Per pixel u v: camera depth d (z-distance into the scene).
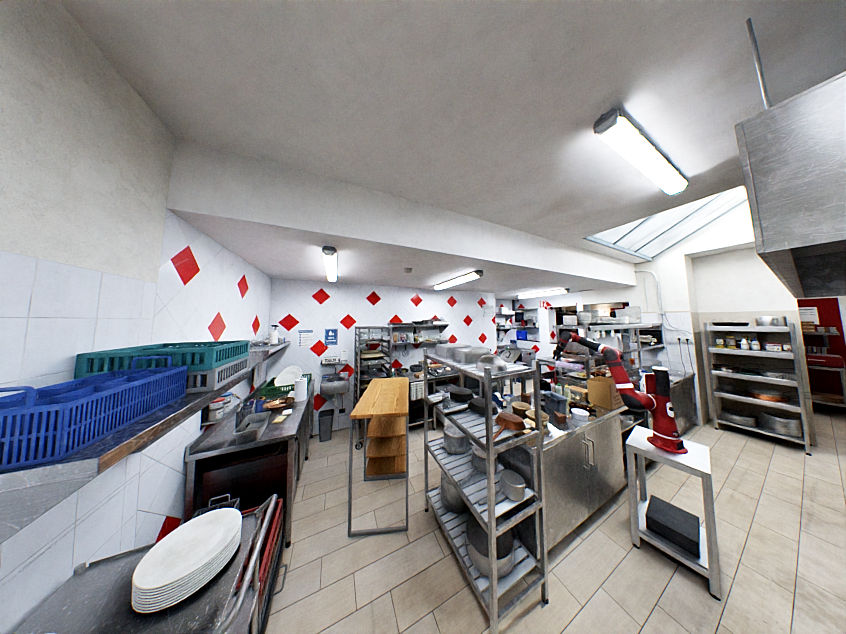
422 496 1.906
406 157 1.295
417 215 1.778
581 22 0.691
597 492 1.624
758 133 0.571
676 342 3.314
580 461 1.550
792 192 0.525
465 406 1.607
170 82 0.852
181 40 0.721
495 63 0.812
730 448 2.498
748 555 1.348
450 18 0.684
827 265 1.801
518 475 1.306
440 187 1.595
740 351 2.774
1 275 0.534
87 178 0.723
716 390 3.016
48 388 0.540
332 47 0.757
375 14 0.673
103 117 0.762
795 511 1.642
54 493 0.456
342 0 0.640
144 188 0.949
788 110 0.529
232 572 0.683
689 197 1.718
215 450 1.326
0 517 0.420
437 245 1.846
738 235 2.793
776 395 2.571
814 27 0.675
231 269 1.782
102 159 0.768
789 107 0.527
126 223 0.873
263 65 0.806
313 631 1.053
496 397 2.035
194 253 1.310
